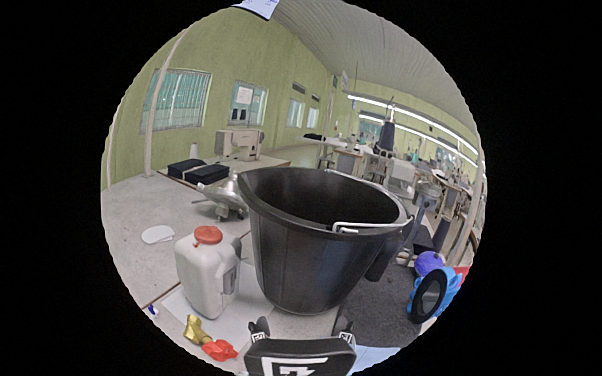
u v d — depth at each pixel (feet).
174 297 1.064
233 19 8.845
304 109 28.657
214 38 8.871
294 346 0.219
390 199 1.338
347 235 0.776
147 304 0.789
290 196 1.744
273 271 1.085
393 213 1.225
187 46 7.193
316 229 0.784
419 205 1.611
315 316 1.239
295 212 1.800
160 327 0.610
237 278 1.223
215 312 0.983
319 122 37.779
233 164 4.959
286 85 20.439
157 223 1.914
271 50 15.767
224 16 7.637
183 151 11.142
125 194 2.249
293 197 1.759
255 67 14.861
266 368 0.168
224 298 1.081
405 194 3.299
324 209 1.810
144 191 2.569
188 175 3.291
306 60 23.861
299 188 1.761
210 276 0.900
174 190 2.885
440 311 0.632
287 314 1.235
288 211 1.769
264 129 20.008
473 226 3.158
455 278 0.681
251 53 13.448
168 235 1.749
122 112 4.804
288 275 1.026
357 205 1.653
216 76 11.297
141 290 0.892
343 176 1.723
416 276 1.674
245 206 2.309
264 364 0.173
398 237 1.620
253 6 2.802
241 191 1.035
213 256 0.939
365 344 0.899
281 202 1.709
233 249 1.074
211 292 0.927
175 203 2.492
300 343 0.233
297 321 1.176
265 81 17.148
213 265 0.913
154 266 1.276
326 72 33.725
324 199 1.796
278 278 1.082
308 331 1.085
